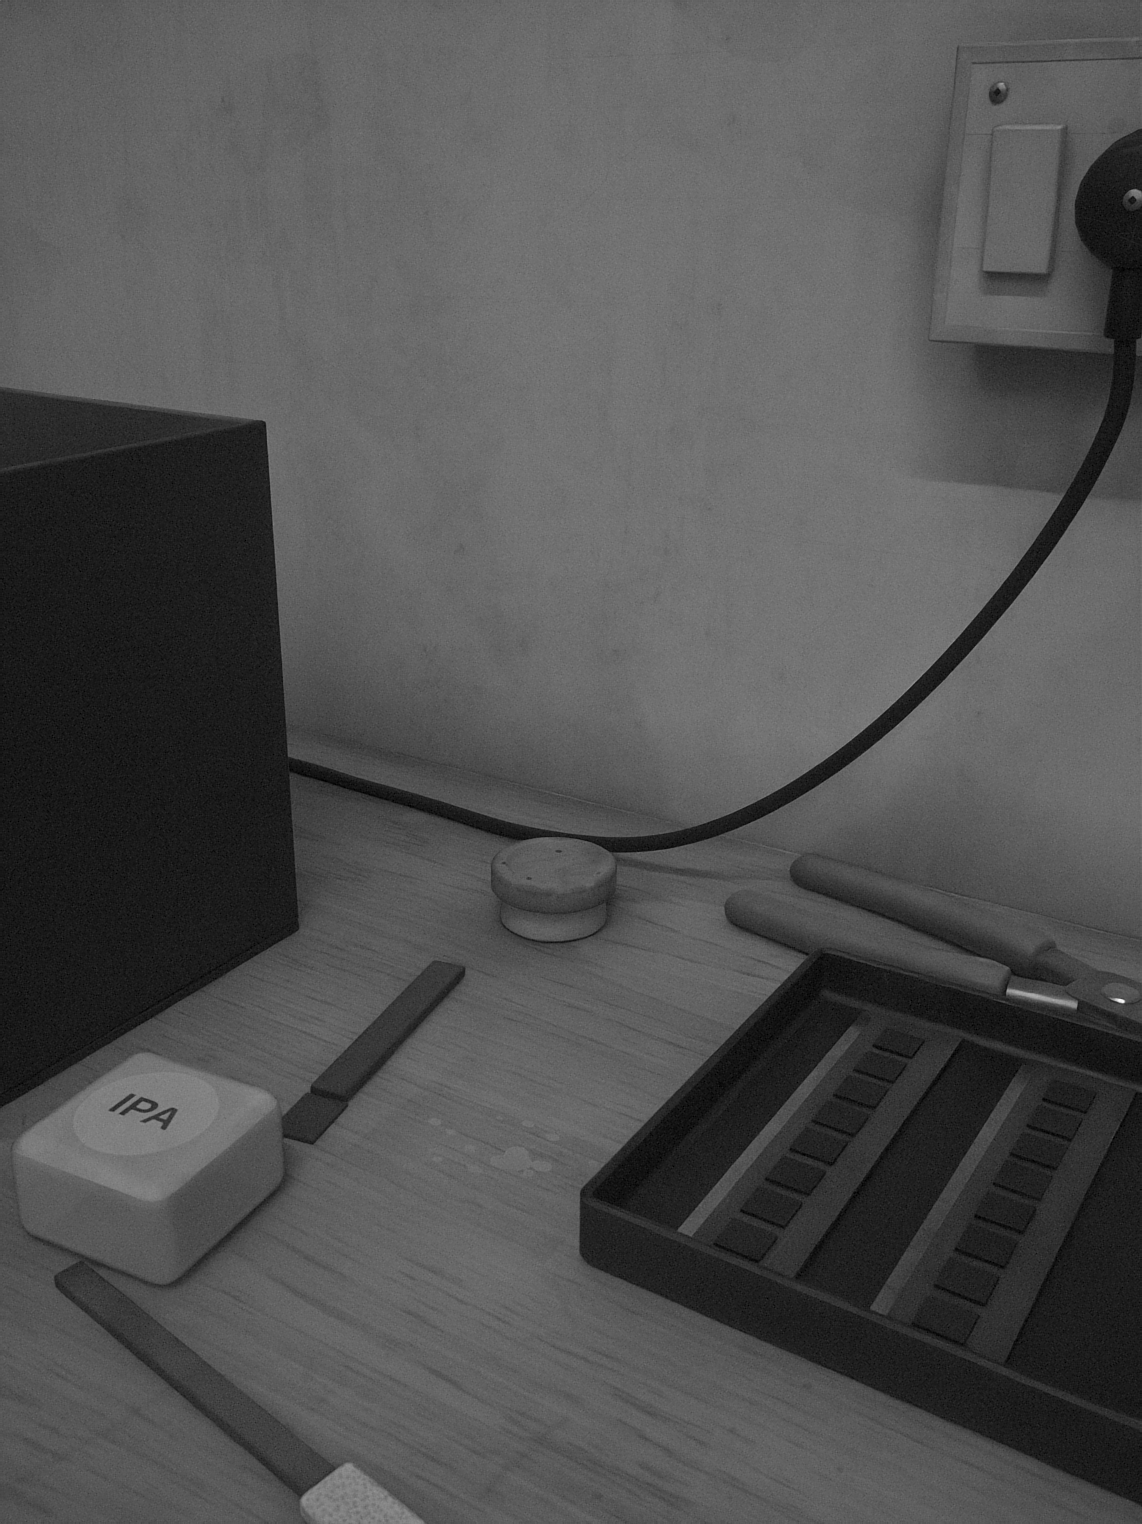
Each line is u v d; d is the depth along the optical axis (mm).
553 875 527
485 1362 344
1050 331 455
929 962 488
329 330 640
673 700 607
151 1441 323
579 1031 473
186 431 481
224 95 631
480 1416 329
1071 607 511
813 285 524
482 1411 331
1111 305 426
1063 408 493
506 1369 342
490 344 600
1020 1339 347
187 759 467
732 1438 325
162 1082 393
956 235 461
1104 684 514
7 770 410
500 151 571
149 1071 397
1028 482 506
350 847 596
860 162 502
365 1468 317
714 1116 424
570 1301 362
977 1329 346
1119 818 526
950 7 474
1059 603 513
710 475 567
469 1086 445
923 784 561
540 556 619
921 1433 326
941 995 464
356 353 636
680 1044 466
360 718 701
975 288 463
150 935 470
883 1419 330
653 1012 484
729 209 531
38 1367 342
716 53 517
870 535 541
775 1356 346
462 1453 320
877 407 525
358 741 707
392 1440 323
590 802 639
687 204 539
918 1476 316
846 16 491
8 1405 332
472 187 582
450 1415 330
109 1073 397
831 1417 330
